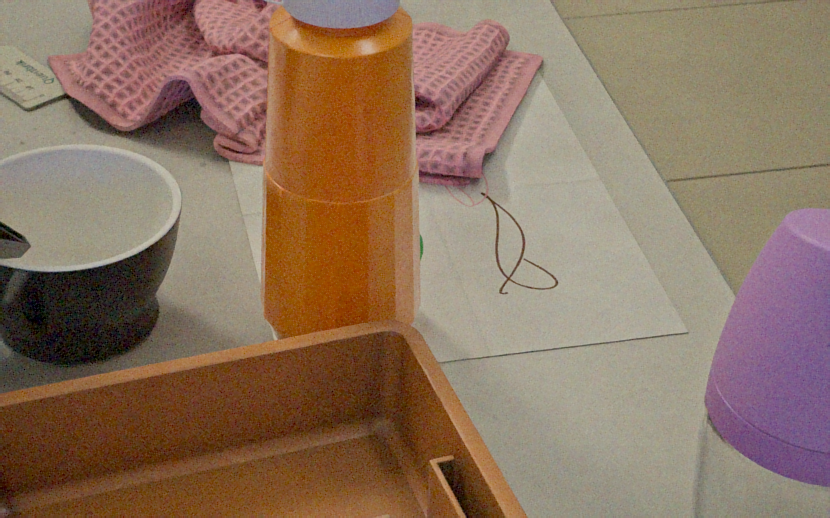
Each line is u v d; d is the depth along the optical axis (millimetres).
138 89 826
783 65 2452
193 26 899
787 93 2385
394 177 628
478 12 928
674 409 660
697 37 2514
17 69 857
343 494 611
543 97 853
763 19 2568
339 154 613
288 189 628
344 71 595
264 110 815
